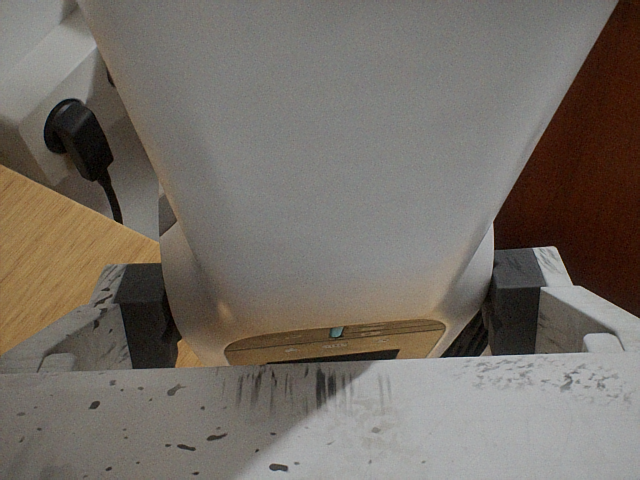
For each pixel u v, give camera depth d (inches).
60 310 13.75
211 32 2.26
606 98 21.05
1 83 22.55
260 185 3.29
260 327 5.60
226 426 4.86
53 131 23.75
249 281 4.54
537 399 4.93
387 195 3.54
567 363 5.21
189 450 4.72
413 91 2.70
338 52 2.43
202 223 3.77
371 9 2.24
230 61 2.41
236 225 3.70
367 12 2.25
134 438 4.81
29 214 14.94
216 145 2.93
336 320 5.60
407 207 3.70
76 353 6.31
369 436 4.74
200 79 2.49
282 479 4.51
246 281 4.55
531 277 6.65
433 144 3.10
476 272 6.33
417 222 3.90
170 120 2.79
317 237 3.96
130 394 5.13
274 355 7.37
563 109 22.15
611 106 21.17
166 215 6.35
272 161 3.09
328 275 4.57
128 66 2.53
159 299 6.64
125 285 6.83
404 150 3.12
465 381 5.08
